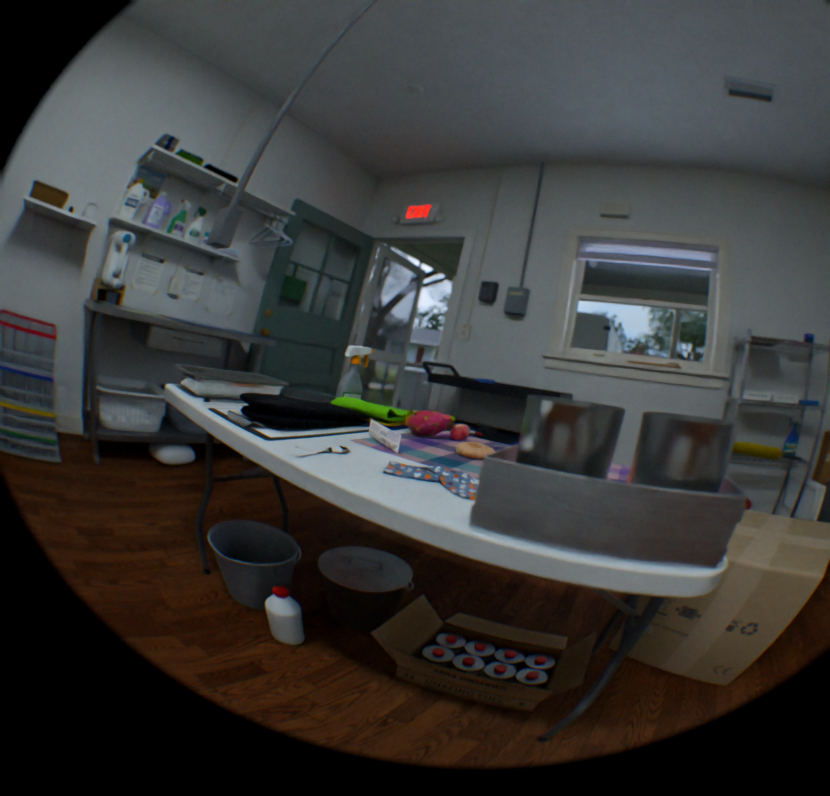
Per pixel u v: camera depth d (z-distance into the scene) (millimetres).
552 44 1468
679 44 1204
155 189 1562
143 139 1338
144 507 945
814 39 637
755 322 2018
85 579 260
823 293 1830
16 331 584
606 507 357
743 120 1617
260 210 2093
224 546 806
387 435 742
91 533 522
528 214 2772
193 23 985
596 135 2274
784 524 781
